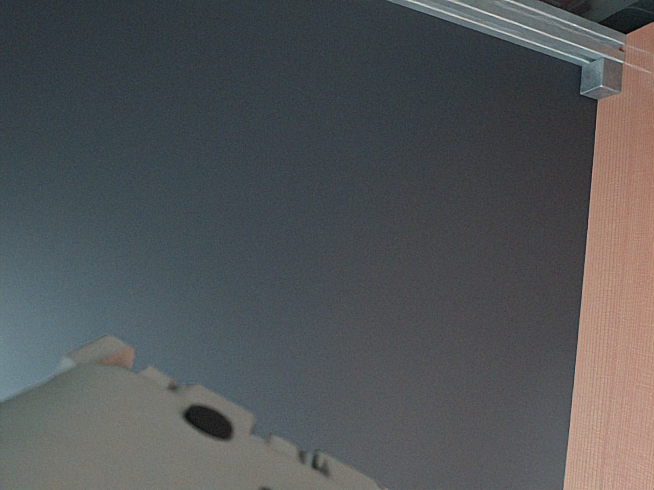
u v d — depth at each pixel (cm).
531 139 63.7
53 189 45.4
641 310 57.4
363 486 6.1
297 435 52.4
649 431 54.4
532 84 64.1
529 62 64.0
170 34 49.2
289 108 53.1
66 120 45.9
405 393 56.7
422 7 57.7
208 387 49.5
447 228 59.2
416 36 58.5
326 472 6.1
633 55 63.2
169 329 48.4
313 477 5.5
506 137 62.4
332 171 54.5
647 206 58.6
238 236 50.9
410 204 57.6
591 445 61.1
